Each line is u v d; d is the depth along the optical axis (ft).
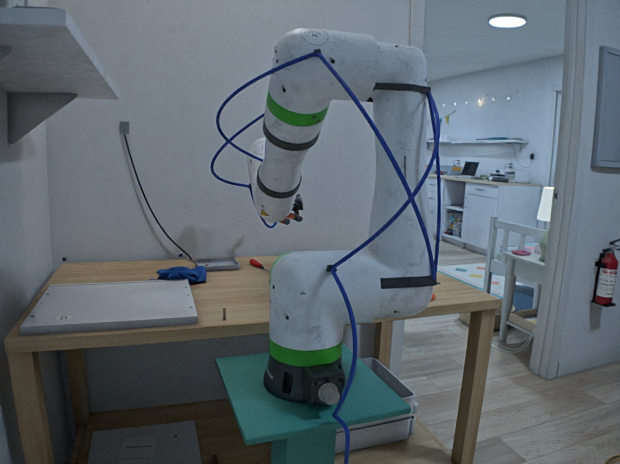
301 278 2.482
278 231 5.477
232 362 3.014
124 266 4.635
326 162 5.525
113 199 4.775
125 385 5.171
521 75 18.233
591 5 6.503
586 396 7.015
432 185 20.875
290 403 2.541
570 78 6.896
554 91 16.600
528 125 18.051
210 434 4.737
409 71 2.643
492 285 13.505
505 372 7.906
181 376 5.387
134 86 4.639
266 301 3.750
